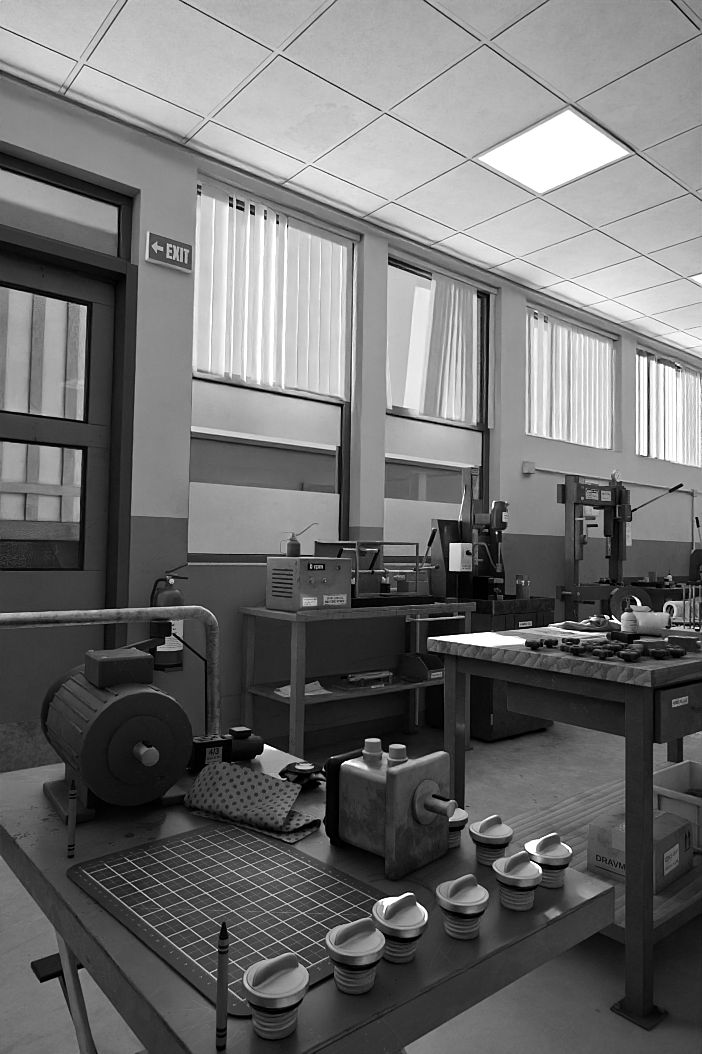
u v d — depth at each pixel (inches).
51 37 113.33
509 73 119.97
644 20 107.57
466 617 161.94
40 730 128.28
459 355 198.29
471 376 201.33
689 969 76.78
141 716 37.88
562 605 223.92
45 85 125.12
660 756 158.60
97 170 132.13
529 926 28.03
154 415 138.23
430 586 186.16
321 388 166.97
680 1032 66.57
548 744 167.04
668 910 72.31
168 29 111.13
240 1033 21.54
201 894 29.97
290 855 33.96
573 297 223.53
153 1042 22.59
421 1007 23.83
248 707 145.24
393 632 177.36
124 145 135.57
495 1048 63.99
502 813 122.05
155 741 38.17
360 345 173.63
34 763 127.50
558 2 104.38
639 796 69.20
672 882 78.55
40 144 125.70
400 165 149.01
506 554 206.62
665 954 79.60
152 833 36.54
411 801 32.45
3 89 121.99
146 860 33.14
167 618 56.73
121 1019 67.05
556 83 122.27
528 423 217.88
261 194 155.84
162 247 138.58
